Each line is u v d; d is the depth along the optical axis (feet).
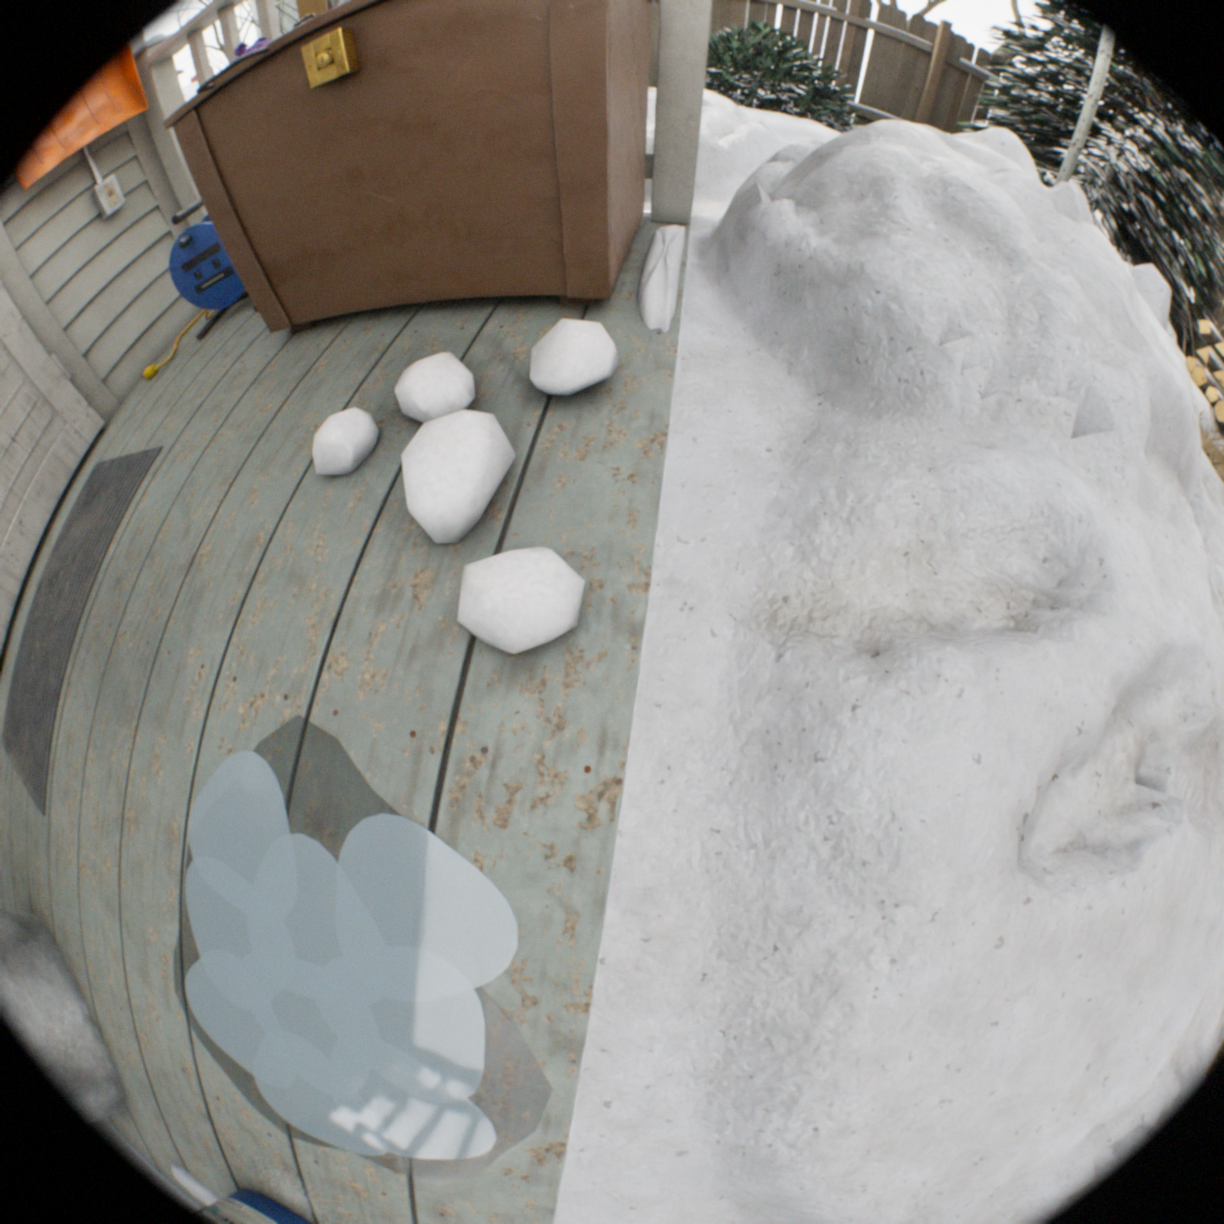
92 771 0.837
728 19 4.284
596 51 0.661
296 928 0.766
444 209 1.275
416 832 0.917
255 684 1.054
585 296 1.669
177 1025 0.482
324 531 1.274
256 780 0.929
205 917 0.719
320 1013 0.662
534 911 0.860
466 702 1.063
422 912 0.831
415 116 0.852
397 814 0.939
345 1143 0.431
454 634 1.136
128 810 0.814
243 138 0.664
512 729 1.039
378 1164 0.413
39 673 0.944
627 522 1.284
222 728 0.989
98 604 1.144
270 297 1.538
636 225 2.019
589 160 1.080
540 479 1.348
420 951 0.787
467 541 1.254
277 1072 0.520
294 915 0.782
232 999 0.612
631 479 1.350
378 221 1.284
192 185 1.335
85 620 1.105
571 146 1.027
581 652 1.122
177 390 1.792
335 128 0.806
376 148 0.950
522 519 1.286
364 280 1.572
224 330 2.075
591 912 0.863
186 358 1.987
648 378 1.560
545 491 1.329
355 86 0.650
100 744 0.891
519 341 1.673
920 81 4.343
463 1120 0.563
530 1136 0.560
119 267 1.238
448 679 1.086
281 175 0.930
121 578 1.201
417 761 0.997
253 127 0.636
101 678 1.005
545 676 1.095
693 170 1.944
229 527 1.291
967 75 3.338
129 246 1.218
